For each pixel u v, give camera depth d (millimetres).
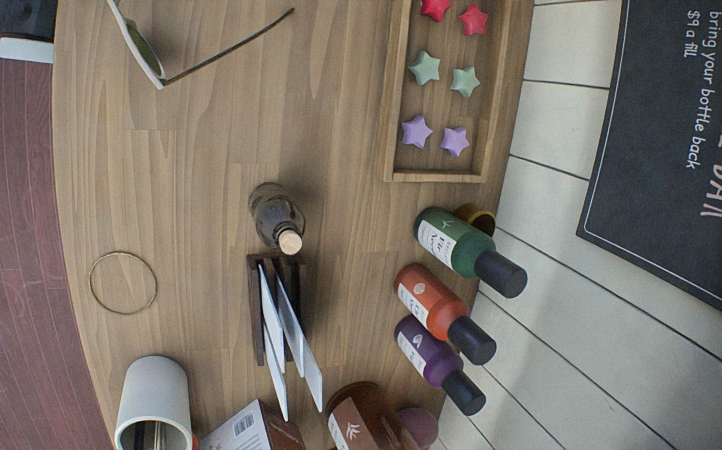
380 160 367
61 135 261
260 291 361
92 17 240
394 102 339
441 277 468
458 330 346
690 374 238
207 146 315
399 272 437
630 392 289
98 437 1265
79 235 293
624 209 297
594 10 313
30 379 1079
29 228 948
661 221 264
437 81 369
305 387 448
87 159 277
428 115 378
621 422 293
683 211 246
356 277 420
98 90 263
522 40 396
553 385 374
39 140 887
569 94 354
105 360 339
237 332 387
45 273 1009
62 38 236
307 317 414
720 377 213
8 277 956
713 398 215
